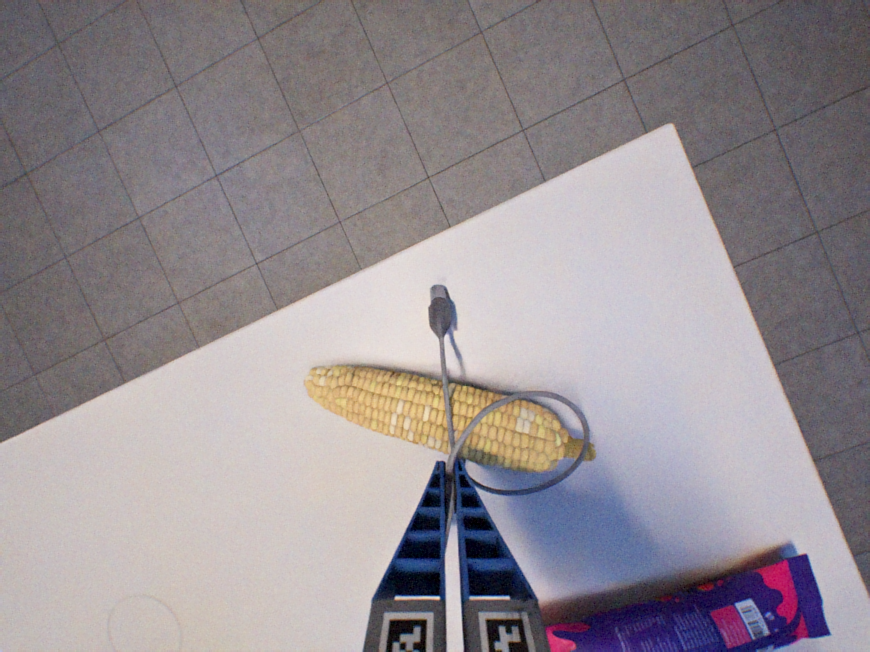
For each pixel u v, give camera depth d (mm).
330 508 249
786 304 890
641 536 231
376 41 937
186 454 257
